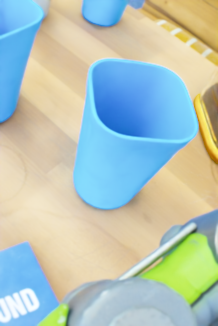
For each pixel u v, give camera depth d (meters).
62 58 0.354
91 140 0.201
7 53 0.219
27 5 0.235
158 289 0.055
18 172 0.266
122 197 0.247
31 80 0.325
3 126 0.287
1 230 0.237
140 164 0.207
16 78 0.252
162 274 0.063
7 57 0.222
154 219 0.275
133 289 0.053
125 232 0.262
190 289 0.061
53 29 0.380
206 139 0.330
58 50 0.360
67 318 0.058
